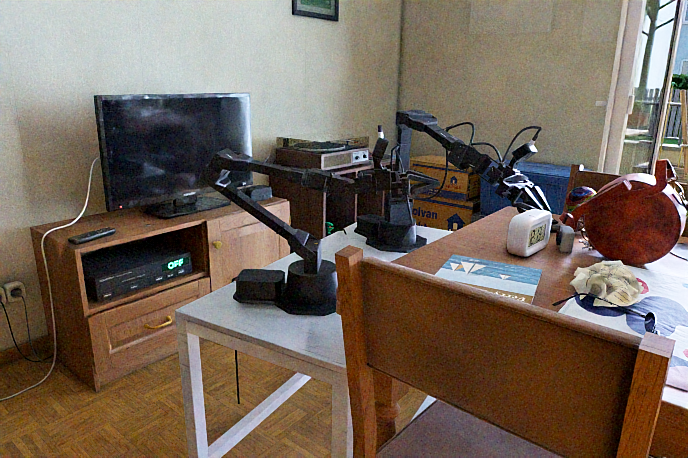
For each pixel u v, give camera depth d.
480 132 3.434
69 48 1.924
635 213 1.002
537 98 3.144
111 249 2.047
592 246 1.102
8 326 1.943
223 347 2.128
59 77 1.917
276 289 1.218
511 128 3.291
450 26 3.406
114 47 2.061
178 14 2.257
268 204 2.293
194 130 2.111
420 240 1.698
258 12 2.608
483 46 3.292
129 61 2.123
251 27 2.592
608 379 0.511
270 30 2.695
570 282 0.907
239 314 1.158
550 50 3.033
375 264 0.690
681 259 1.088
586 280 0.890
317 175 1.155
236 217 2.133
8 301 1.893
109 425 1.626
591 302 0.859
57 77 1.911
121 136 1.866
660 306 0.846
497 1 3.170
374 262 0.694
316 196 2.655
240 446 1.551
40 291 2.016
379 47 3.485
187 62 2.342
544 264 1.043
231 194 1.176
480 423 0.996
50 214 1.991
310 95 3.038
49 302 1.910
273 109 2.825
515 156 1.215
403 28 3.637
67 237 1.759
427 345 0.671
